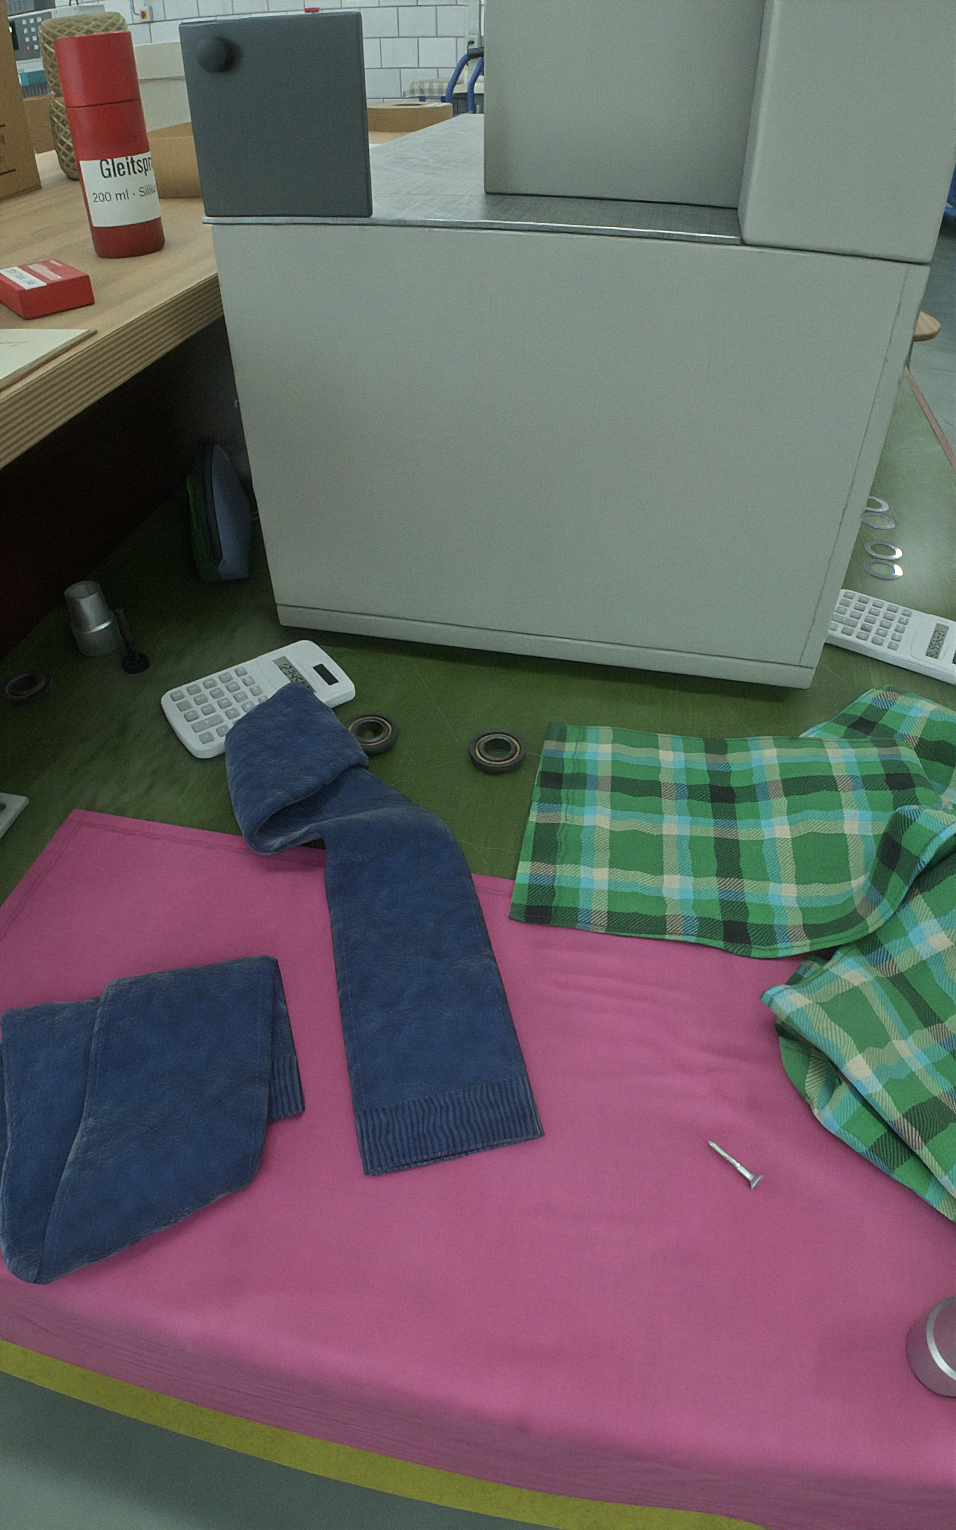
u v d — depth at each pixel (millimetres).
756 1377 279
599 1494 380
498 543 520
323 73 366
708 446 456
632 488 480
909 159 348
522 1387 277
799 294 396
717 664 546
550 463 480
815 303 398
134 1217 300
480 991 387
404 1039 371
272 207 411
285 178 401
